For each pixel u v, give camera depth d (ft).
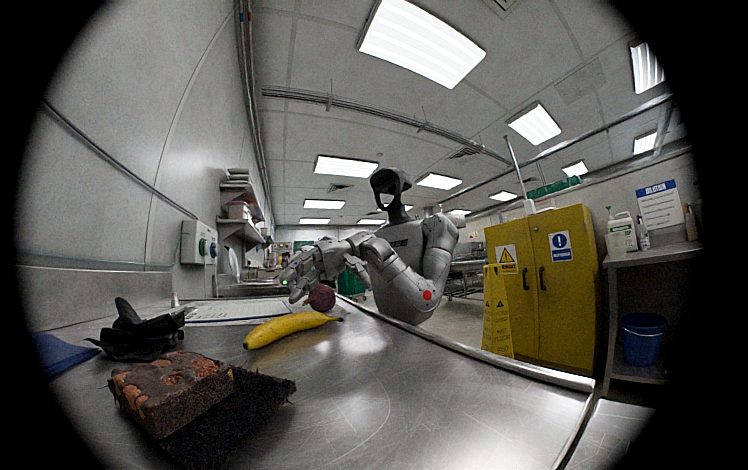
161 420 0.175
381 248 1.297
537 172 13.085
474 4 2.863
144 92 1.144
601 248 2.889
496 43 3.875
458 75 5.151
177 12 1.072
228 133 4.223
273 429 0.303
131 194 1.267
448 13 3.269
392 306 1.638
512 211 5.338
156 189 1.638
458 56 4.417
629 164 8.313
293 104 6.550
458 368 0.502
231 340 0.837
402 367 0.572
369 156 11.066
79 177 0.646
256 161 9.015
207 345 0.736
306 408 0.387
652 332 1.130
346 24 3.733
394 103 6.957
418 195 18.539
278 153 9.745
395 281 1.216
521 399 0.292
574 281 2.700
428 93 6.374
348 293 16.376
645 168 1.760
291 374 0.557
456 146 10.116
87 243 0.759
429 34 3.813
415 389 0.440
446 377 0.469
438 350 0.655
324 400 0.422
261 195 11.645
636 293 2.003
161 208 1.819
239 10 2.497
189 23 1.385
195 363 0.361
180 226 2.312
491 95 6.106
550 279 3.199
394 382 0.489
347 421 0.341
